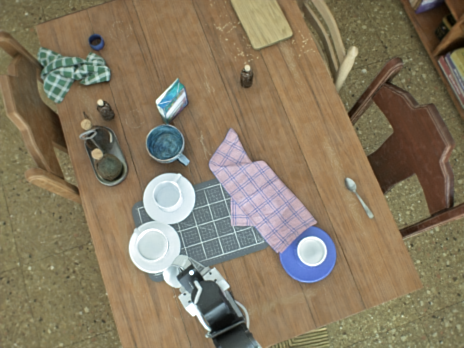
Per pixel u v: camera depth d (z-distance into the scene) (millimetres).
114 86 1445
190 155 1383
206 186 1355
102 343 1958
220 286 978
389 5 2372
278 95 1433
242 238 1315
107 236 1323
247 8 1497
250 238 1314
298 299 1273
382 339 1950
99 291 2014
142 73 1455
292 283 1284
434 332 1954
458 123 2199
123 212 1341
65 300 2005
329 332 1960
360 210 1335
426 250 2045
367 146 2173
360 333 1957
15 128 2216
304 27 1492
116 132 1405
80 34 1495
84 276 2031
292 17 1502
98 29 1498
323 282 1284
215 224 1326
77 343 1958
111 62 1466
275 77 1447
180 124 1409
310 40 1480
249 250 1306
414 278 1283
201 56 1468
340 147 1385
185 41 1483
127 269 1299
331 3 2377
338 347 1944
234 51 1472
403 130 1284
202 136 1398
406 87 2250
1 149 2189
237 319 888
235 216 1330
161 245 1292
